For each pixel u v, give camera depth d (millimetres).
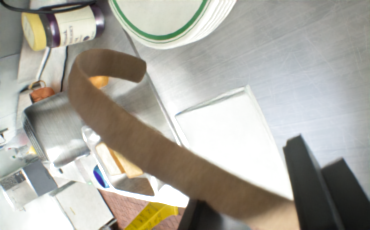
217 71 361
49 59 883
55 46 459
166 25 320
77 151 787
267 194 67
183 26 296
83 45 633
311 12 240
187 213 69
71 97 88
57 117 758
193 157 67
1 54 740
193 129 450
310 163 51
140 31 356
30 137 849
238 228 79
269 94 317
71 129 779
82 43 632
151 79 485
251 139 363
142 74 130
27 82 1196
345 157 277
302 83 280
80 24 465
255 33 295
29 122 714
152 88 499
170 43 320
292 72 283
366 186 269
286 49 276
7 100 1314
